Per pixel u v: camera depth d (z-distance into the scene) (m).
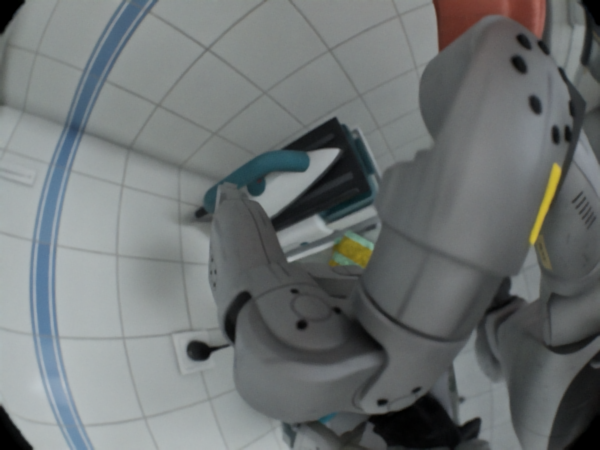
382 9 0.275
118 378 0.241
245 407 0.413
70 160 0.290
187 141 0.478
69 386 0.157
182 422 0.285
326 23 0.297
